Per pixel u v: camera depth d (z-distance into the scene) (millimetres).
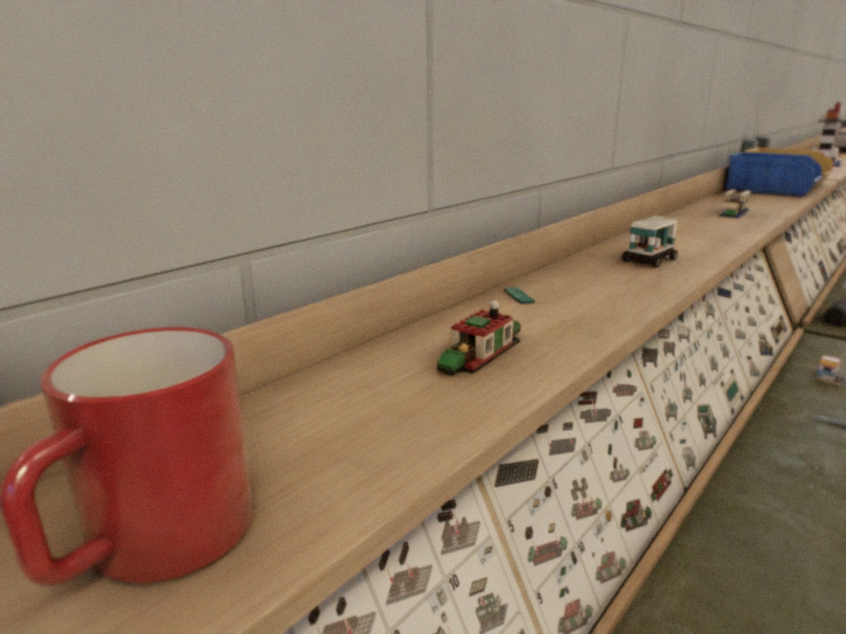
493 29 633
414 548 572
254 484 341
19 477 219
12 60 320
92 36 347
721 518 910
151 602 262
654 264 750
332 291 537
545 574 690
